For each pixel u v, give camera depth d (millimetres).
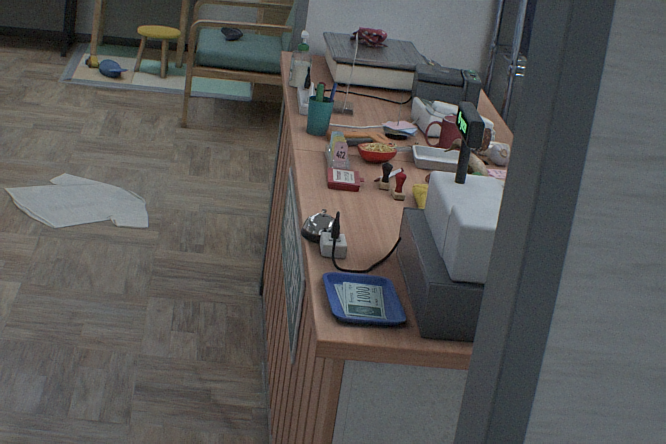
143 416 3726
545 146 1049
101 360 4015
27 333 4109
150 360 4067
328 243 2639
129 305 4429
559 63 1025
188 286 4654
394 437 2376
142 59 7656
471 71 3885
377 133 3462
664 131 1055
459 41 4397
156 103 6834
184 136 6347
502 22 4383
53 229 4977
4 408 3636
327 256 2645
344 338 2296
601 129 1050
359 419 2357
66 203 5227
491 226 2304
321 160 3258
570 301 1103
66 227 5016
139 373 3974
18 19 7827
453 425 2376
